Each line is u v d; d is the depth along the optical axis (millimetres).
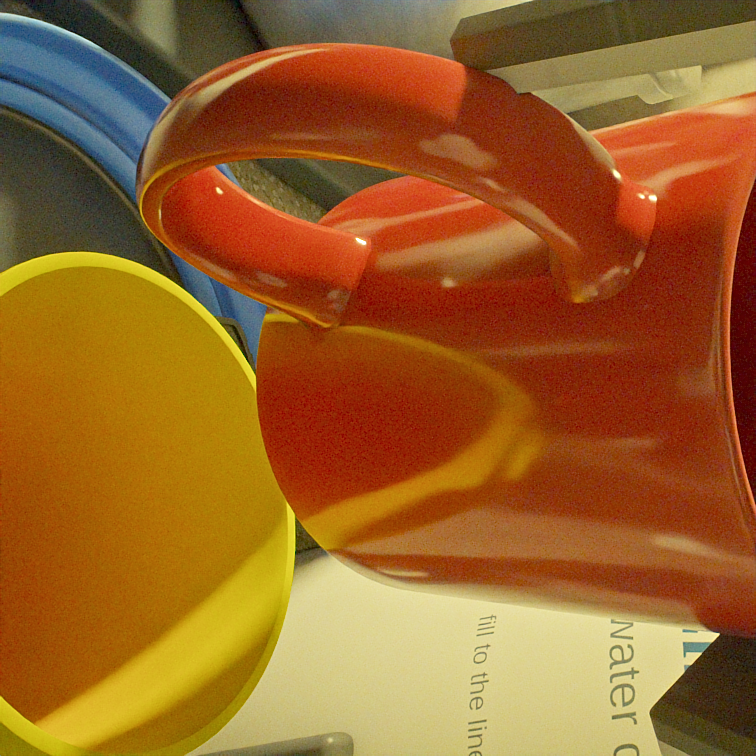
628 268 124
